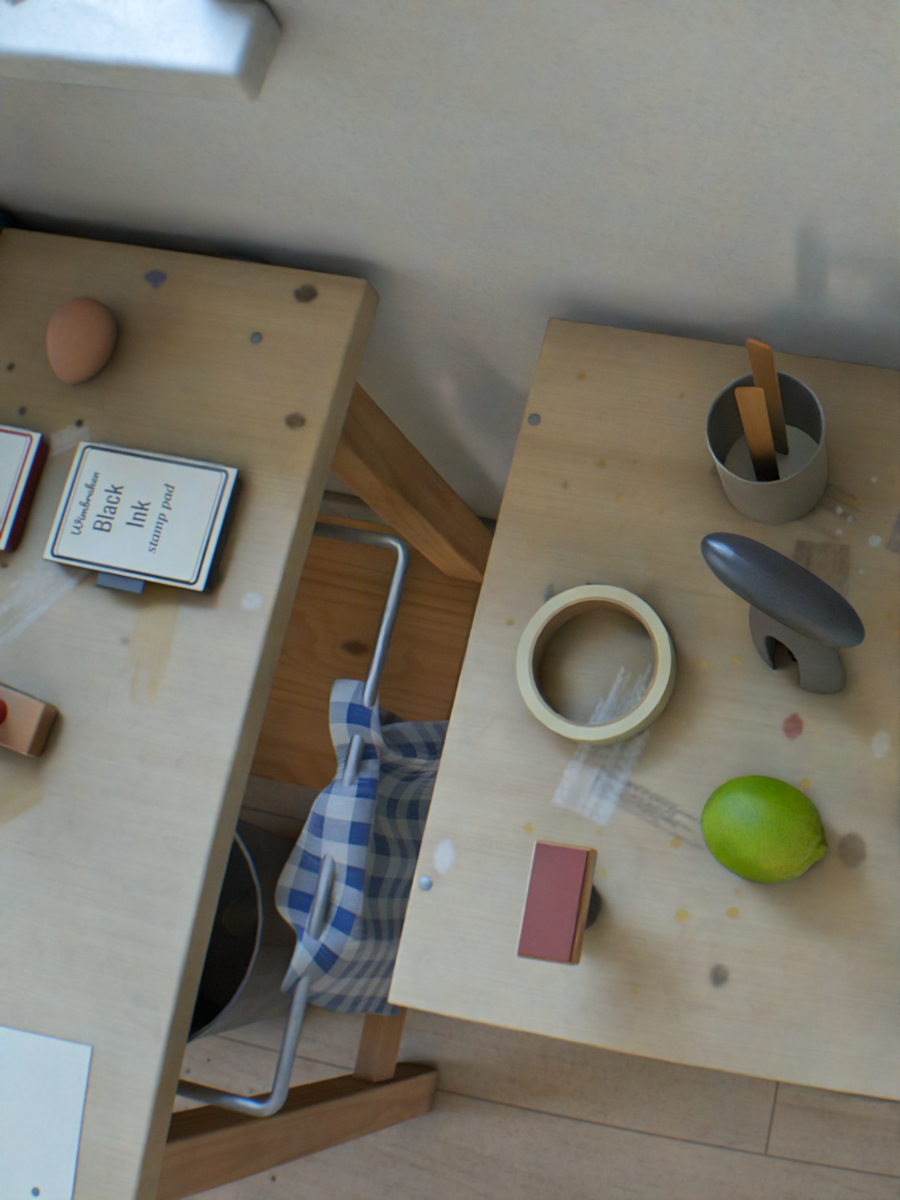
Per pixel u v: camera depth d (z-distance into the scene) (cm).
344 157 79.4
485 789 83.0
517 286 93.2
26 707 80.1
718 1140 143.2
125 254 92.1
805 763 83.8
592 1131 143.3
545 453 89.9
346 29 66.7
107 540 83.9
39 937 77.6
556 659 85.6
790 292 87.4
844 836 82.4
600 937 80.4
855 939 80.5
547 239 85.7
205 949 80.0
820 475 85.4
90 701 82.3
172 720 82.0
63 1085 74.7
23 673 82.7
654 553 87.9
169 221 91.8
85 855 79.3
